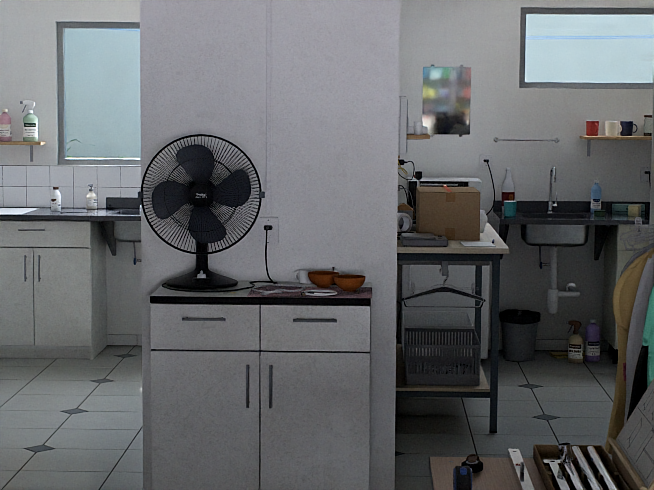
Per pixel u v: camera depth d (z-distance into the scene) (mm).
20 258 9133
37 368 8909
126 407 7852
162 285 5753
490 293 9587
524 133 9477
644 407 3464
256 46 5848
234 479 5569
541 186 9507
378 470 6003
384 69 5841
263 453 5556
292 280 5937
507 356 9261
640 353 3957
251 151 5890
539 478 3448
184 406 5548
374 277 5925
